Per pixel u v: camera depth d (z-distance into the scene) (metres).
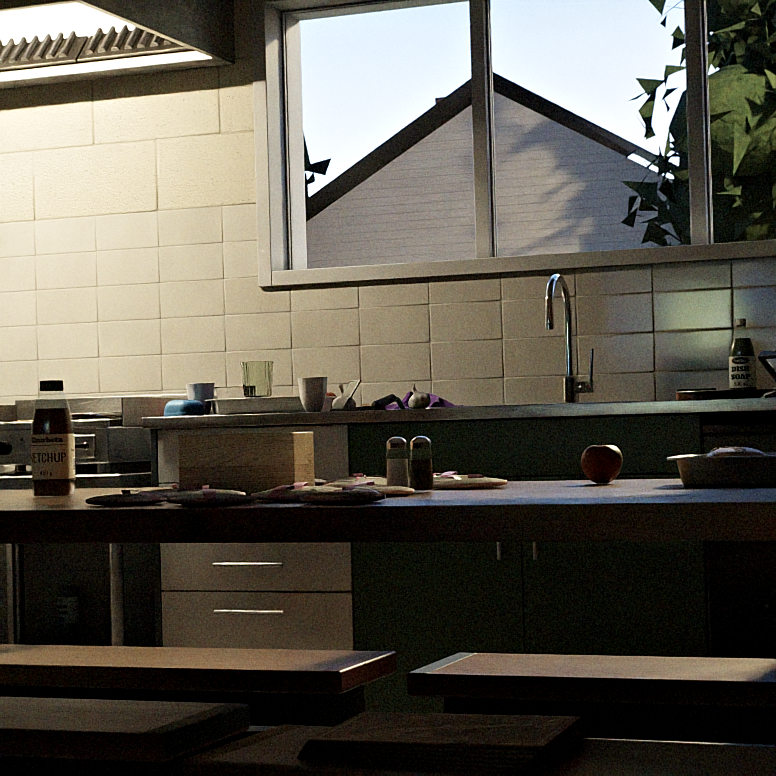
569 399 4.984
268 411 4.845
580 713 3.052
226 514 2.448
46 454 3.062
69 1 4.633
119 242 5.620
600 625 4.446
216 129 5.507
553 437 4.493
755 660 3.070
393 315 5.294
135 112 5.606
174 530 2.476
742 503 2.201
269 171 5.433
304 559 4.729
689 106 5.074
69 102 5.689
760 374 4.912
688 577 4.370
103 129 5.645
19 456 4.959
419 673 3.027
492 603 4.545
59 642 5.683
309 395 4.716
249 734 2.910
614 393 5.056
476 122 5.298
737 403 4.292
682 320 4.990
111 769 2.525
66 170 5.692
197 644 4.838
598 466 2.957
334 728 2.307
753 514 2.196
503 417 4.498
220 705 2.725
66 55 5.586
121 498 2.590
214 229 5.504
